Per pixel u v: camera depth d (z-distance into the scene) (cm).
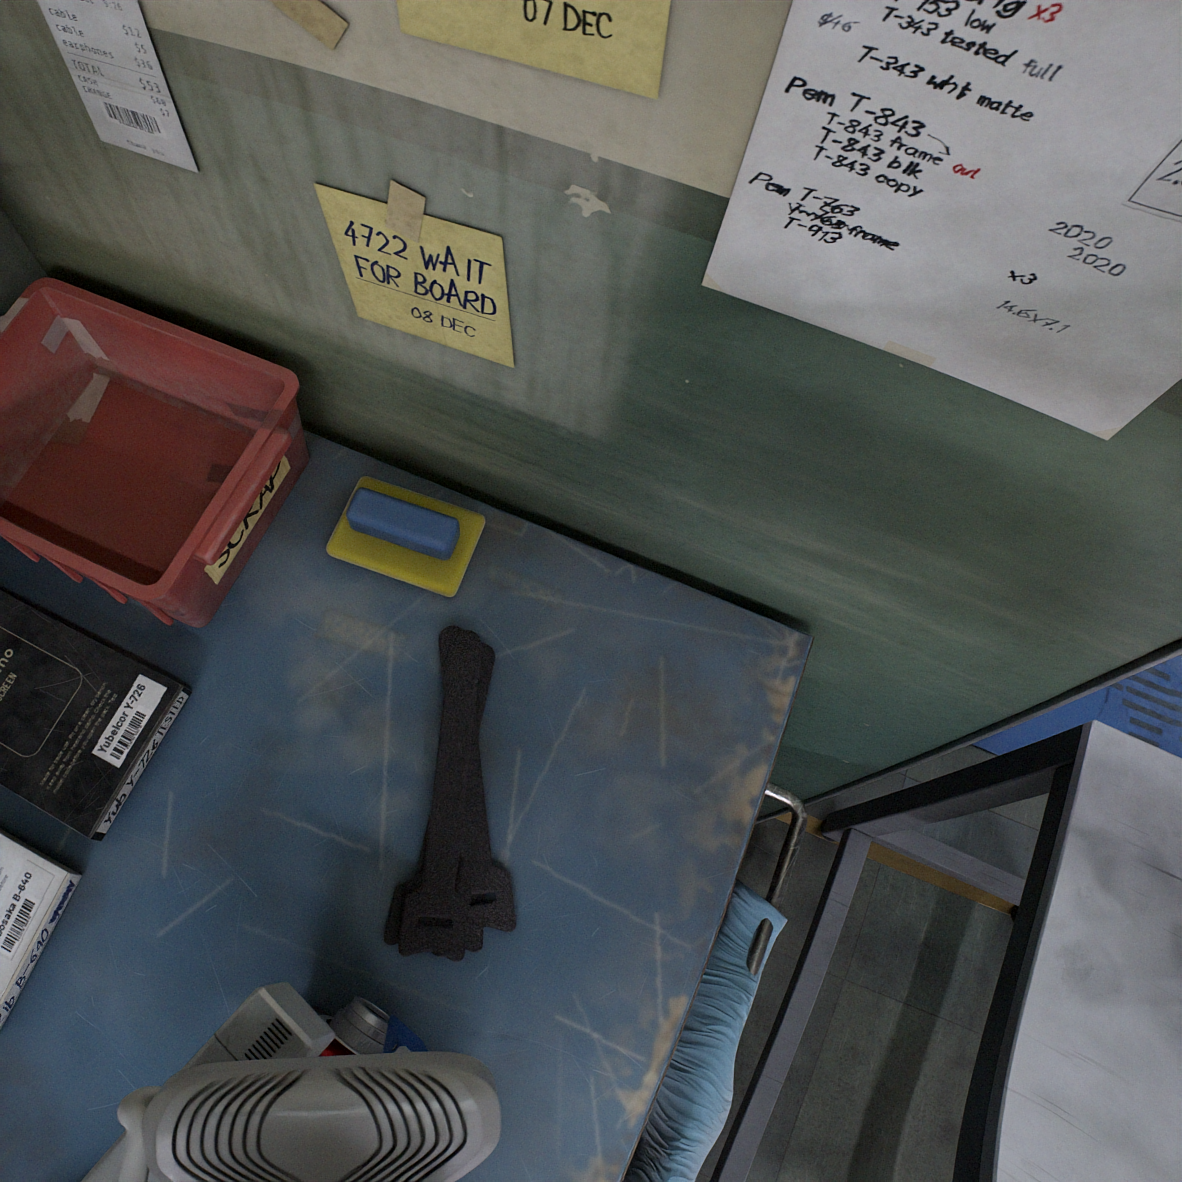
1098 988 57.2
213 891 48.3
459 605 55.0
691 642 53.8
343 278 43.7
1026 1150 53.6
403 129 33.0
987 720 56.1
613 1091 44.0
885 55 22.4
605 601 55.0
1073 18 19.5
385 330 46.3
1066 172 22.8
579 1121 43.4
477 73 29.2
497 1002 45.9
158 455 59.1
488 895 48.1
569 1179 42.2
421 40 28.9
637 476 48.3
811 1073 111.4
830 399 35.9
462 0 26.7
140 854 49.1
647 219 31.7
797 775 86.3
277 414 50.5
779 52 23.8
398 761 51.1
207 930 47.5
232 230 44.2
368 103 32.6
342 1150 20.6
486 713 52.2
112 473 58.6
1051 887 60.2
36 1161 42.7
